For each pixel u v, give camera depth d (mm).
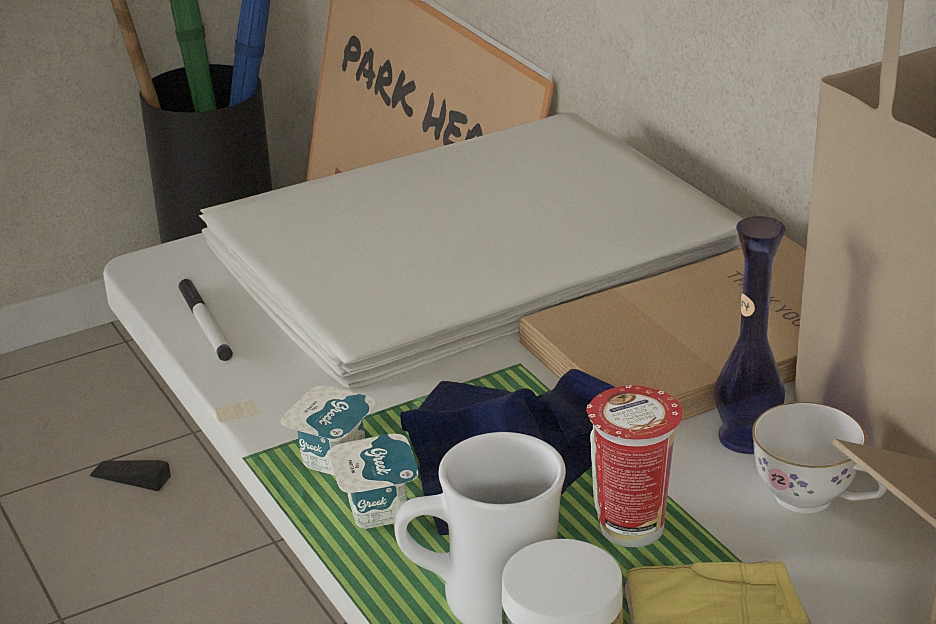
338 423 1325
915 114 1342
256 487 1378
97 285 2955
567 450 1369
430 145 2291
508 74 2105
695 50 1751
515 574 1086
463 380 1469
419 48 2295
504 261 1582
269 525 2484
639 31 1836
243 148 2686
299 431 1336
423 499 1167
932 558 1241
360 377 1464
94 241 2926
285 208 1690
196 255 1681
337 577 1242
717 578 1197
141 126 2872
